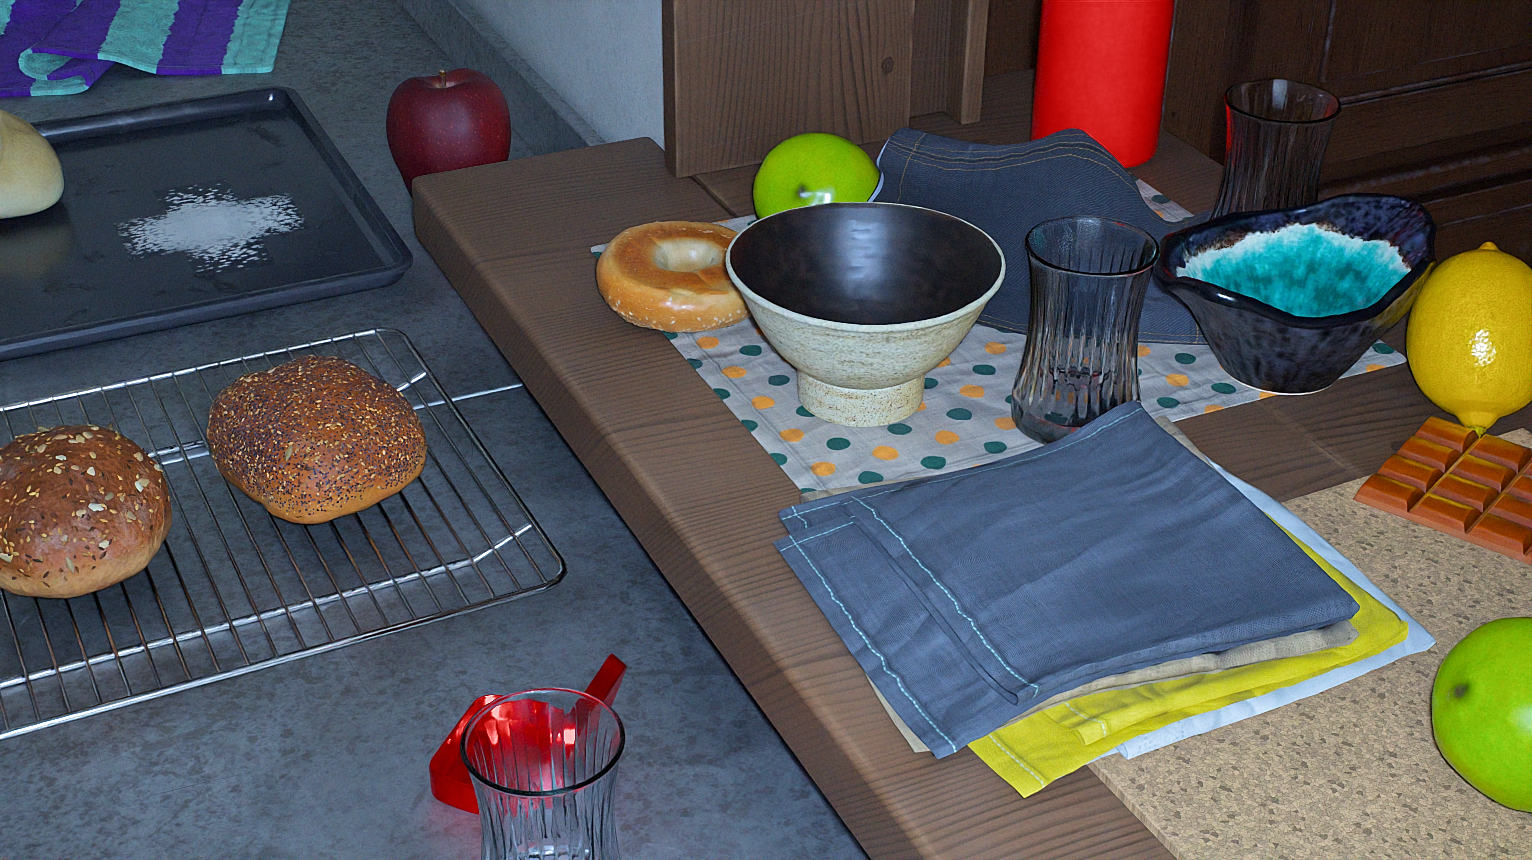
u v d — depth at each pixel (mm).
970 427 924
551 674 896
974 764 727
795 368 968
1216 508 826
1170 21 1140
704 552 839
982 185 1086
